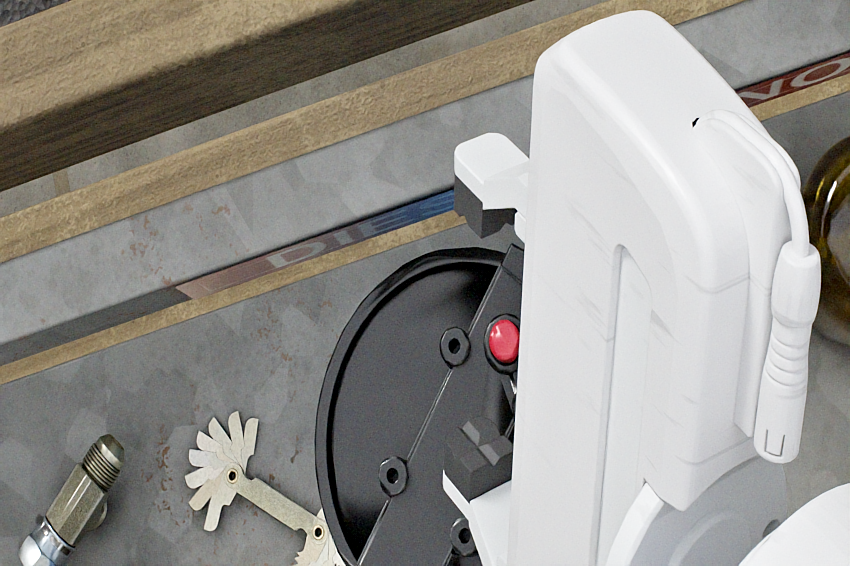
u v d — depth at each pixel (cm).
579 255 48.9
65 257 73.9
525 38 112.5
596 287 48.5
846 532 44.5
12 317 73.9
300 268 143.3
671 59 47.8
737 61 71.8
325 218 73.0
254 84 90.3
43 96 84.8
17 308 74.0
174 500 99.5
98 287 73.7
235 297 143.6
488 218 54.5
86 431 100.4
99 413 100.4
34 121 85.0
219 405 99.7
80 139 89.7
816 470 96.2
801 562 44.2
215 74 86.9
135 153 179.6
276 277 143.4
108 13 84.8
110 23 84.8
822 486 96.1
